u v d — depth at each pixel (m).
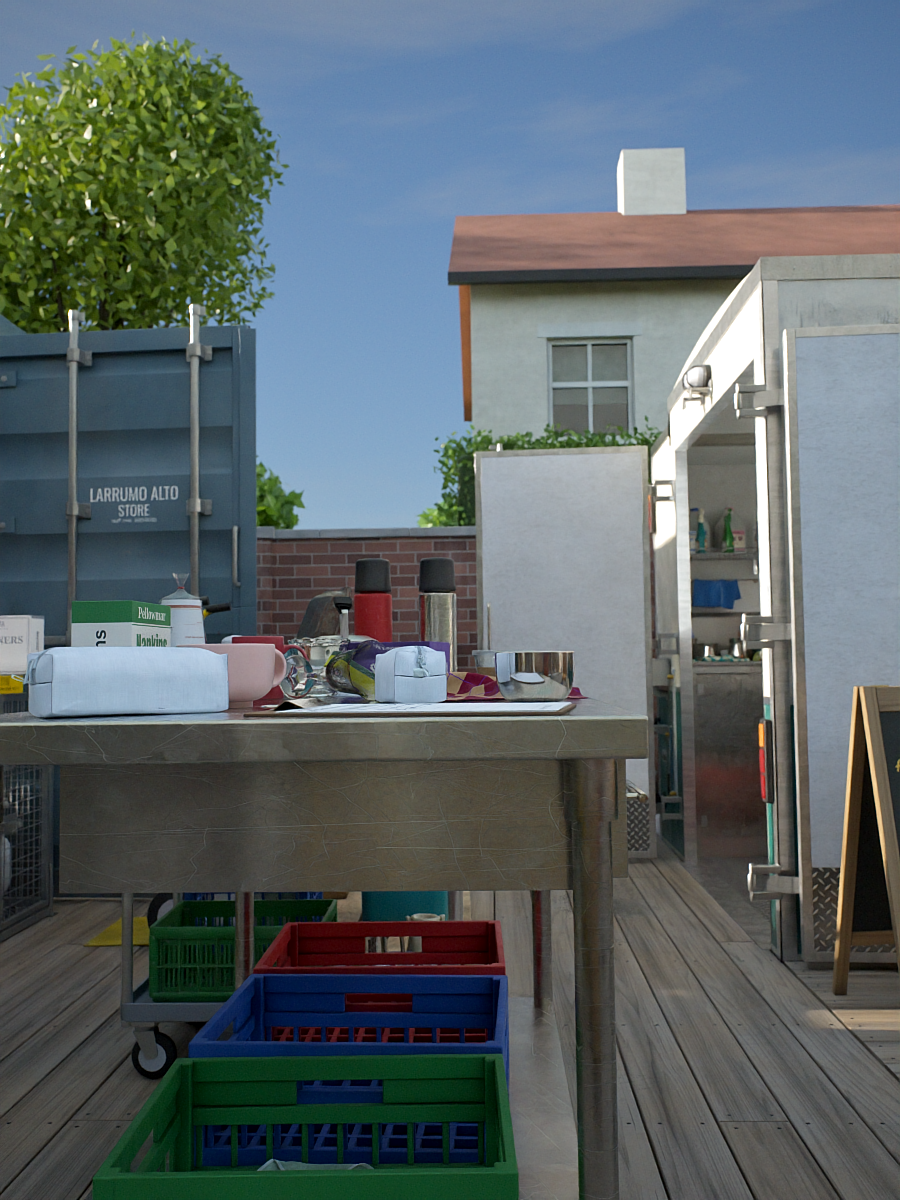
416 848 1.115
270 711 1.159
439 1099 1.435
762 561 3.596
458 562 7.269
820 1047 2.646
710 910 4.124
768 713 3.542
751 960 3.426
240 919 2.253
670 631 5.455
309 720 1.041
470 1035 1.972
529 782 1.115
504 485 5.286
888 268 3.526
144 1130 1.249
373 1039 1.973
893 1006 2.952
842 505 3.368
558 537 5.242
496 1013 1.782
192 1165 1.422
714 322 4.296
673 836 5.448
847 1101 2.334
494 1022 1.782
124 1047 2.708
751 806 5.213
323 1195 1.103
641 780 5.133
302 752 1.038
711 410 4.410
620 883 4.654
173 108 8.805
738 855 5.245
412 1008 1.810
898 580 3.338
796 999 3.024
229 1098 1.434
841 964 3.038
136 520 4.490
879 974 3.255
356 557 7.293
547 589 5.234
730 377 4.028
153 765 1.128
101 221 8.934
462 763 1.118
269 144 10.793
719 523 5.767
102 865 1.124
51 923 4.054
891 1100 2.321
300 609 7.286
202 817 1.124
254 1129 1.604
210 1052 1.495
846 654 3.342
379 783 1.120
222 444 4.499
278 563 7.308
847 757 3.325
